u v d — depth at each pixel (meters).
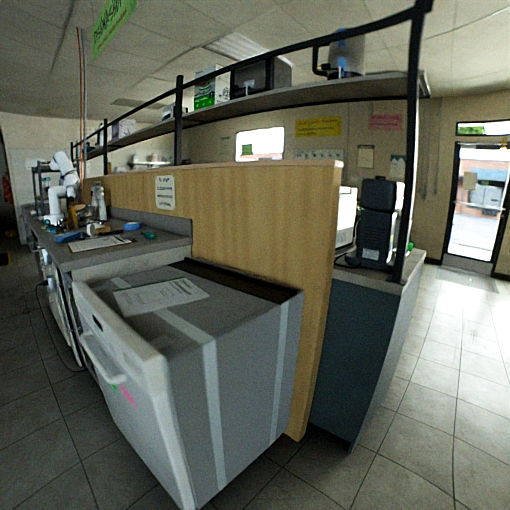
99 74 3.028
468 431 1.093
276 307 0.805
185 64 3.039
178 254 1.302
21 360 1.519
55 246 1.111
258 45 2.552
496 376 1.454
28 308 2.247
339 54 0.783
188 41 2.418
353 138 4.601
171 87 3.927
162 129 1.688
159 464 0.694
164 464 0.649
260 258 1.069
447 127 3.466
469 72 2.571
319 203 0.851
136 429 0.744
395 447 1.057
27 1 1.779
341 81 0.785
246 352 0.738
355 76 0.794
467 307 2.506
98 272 1.007
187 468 0.649
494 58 2.298
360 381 0.947
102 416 1.202
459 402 1.279
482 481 0.888
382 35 2.103
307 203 0.881
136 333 0.601
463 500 0.829
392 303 0.818
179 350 0.577
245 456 0.892
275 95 0.994
